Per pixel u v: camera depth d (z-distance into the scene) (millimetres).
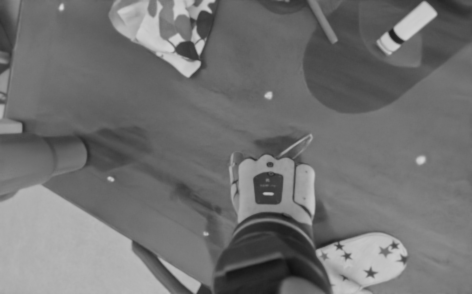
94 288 1709
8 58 1297
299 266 113
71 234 1686
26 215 1782
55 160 405
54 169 407
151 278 1552
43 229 1756
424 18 276
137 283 1591
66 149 433
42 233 1765
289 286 86
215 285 128
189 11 376
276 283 95
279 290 90
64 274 1771
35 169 371
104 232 1599
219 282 127
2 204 1836
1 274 1980
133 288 1608
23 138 370
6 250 1912
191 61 385
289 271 115
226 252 131
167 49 337
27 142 369
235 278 119
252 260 120
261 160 235
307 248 121
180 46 344
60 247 1737
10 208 1818
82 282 1733
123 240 1565
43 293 1872
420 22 277
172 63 383
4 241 1901
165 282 495
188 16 347
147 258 504
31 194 1731
